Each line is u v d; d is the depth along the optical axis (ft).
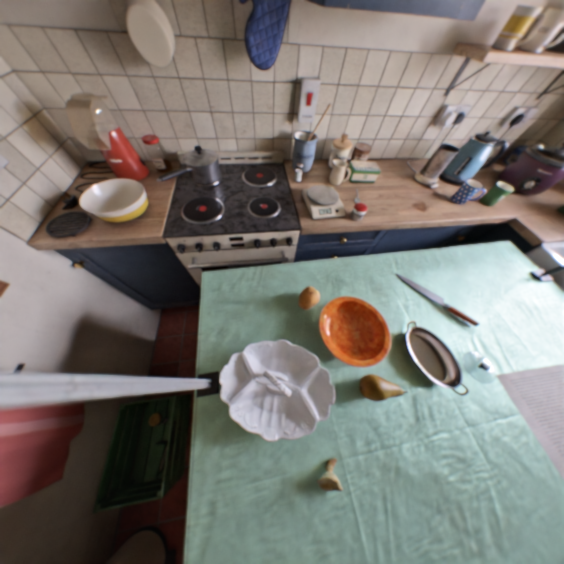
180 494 3.208
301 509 1.312
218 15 2.047
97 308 3.019
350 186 3.156
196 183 2.935
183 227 2.441
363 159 3.311
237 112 2.803
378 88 2.775
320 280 2.331
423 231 3.183
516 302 2.329
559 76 2.933
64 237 2.232
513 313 2.244
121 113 2.638
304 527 1.269
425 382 1.788
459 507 1.362
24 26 1.950
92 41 2.084
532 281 2.522
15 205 2.091
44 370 2.226
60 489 2.273
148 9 1.803
